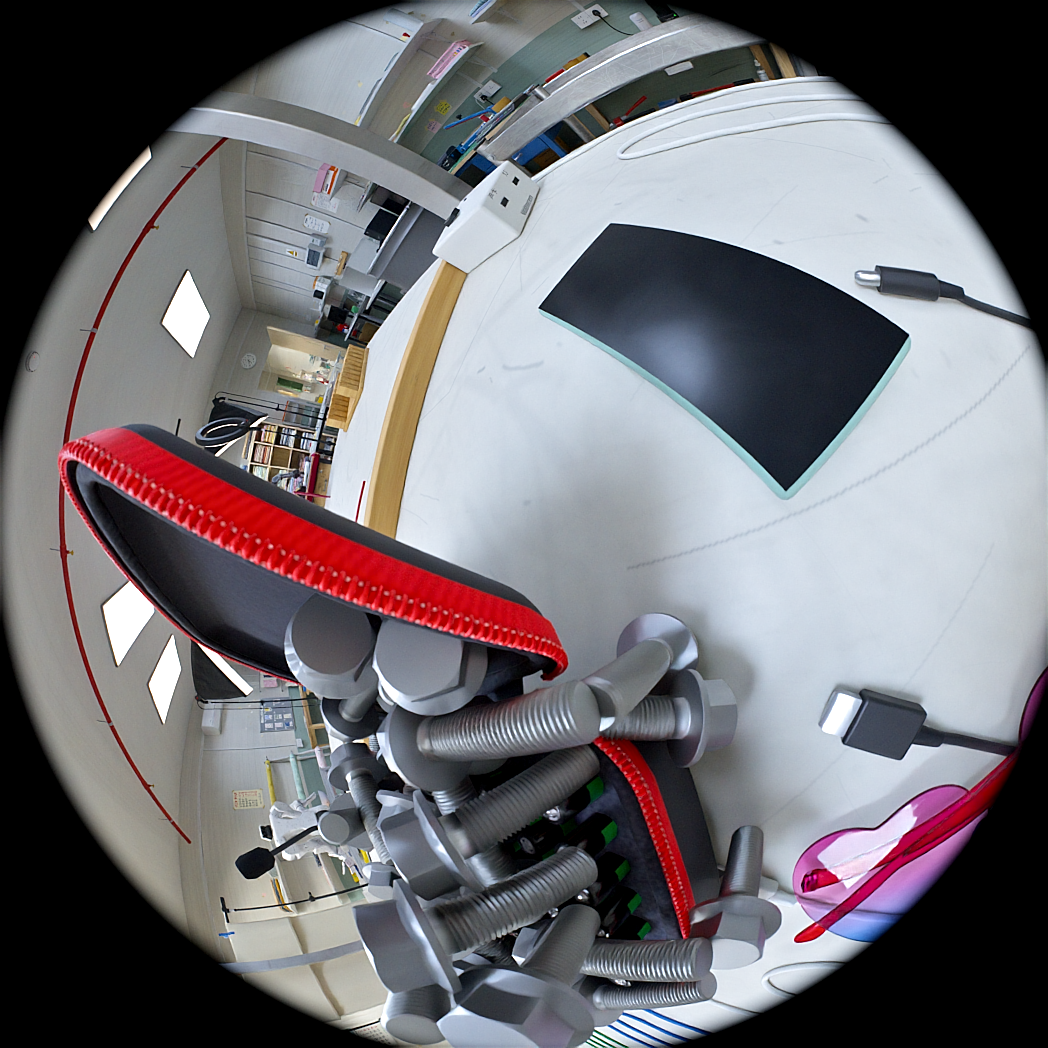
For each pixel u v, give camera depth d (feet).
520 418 0.501
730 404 0.236
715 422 0.248
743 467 0.250
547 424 0.453
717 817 0.192
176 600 0.190
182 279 2.761
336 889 3.210
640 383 0.341
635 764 0.174
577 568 0.386
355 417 1.871
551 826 0.195
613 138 0.376
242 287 6.884
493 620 0.165
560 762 0.182
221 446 5.162
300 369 18.683
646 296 0.305
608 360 0.379
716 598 0.258
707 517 0.275
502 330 0.585
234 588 0.216
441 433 0.719
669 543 0.302
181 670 6.680
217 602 0.249
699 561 0.276
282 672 0.382
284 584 0.206
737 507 0.252
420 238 3.267
